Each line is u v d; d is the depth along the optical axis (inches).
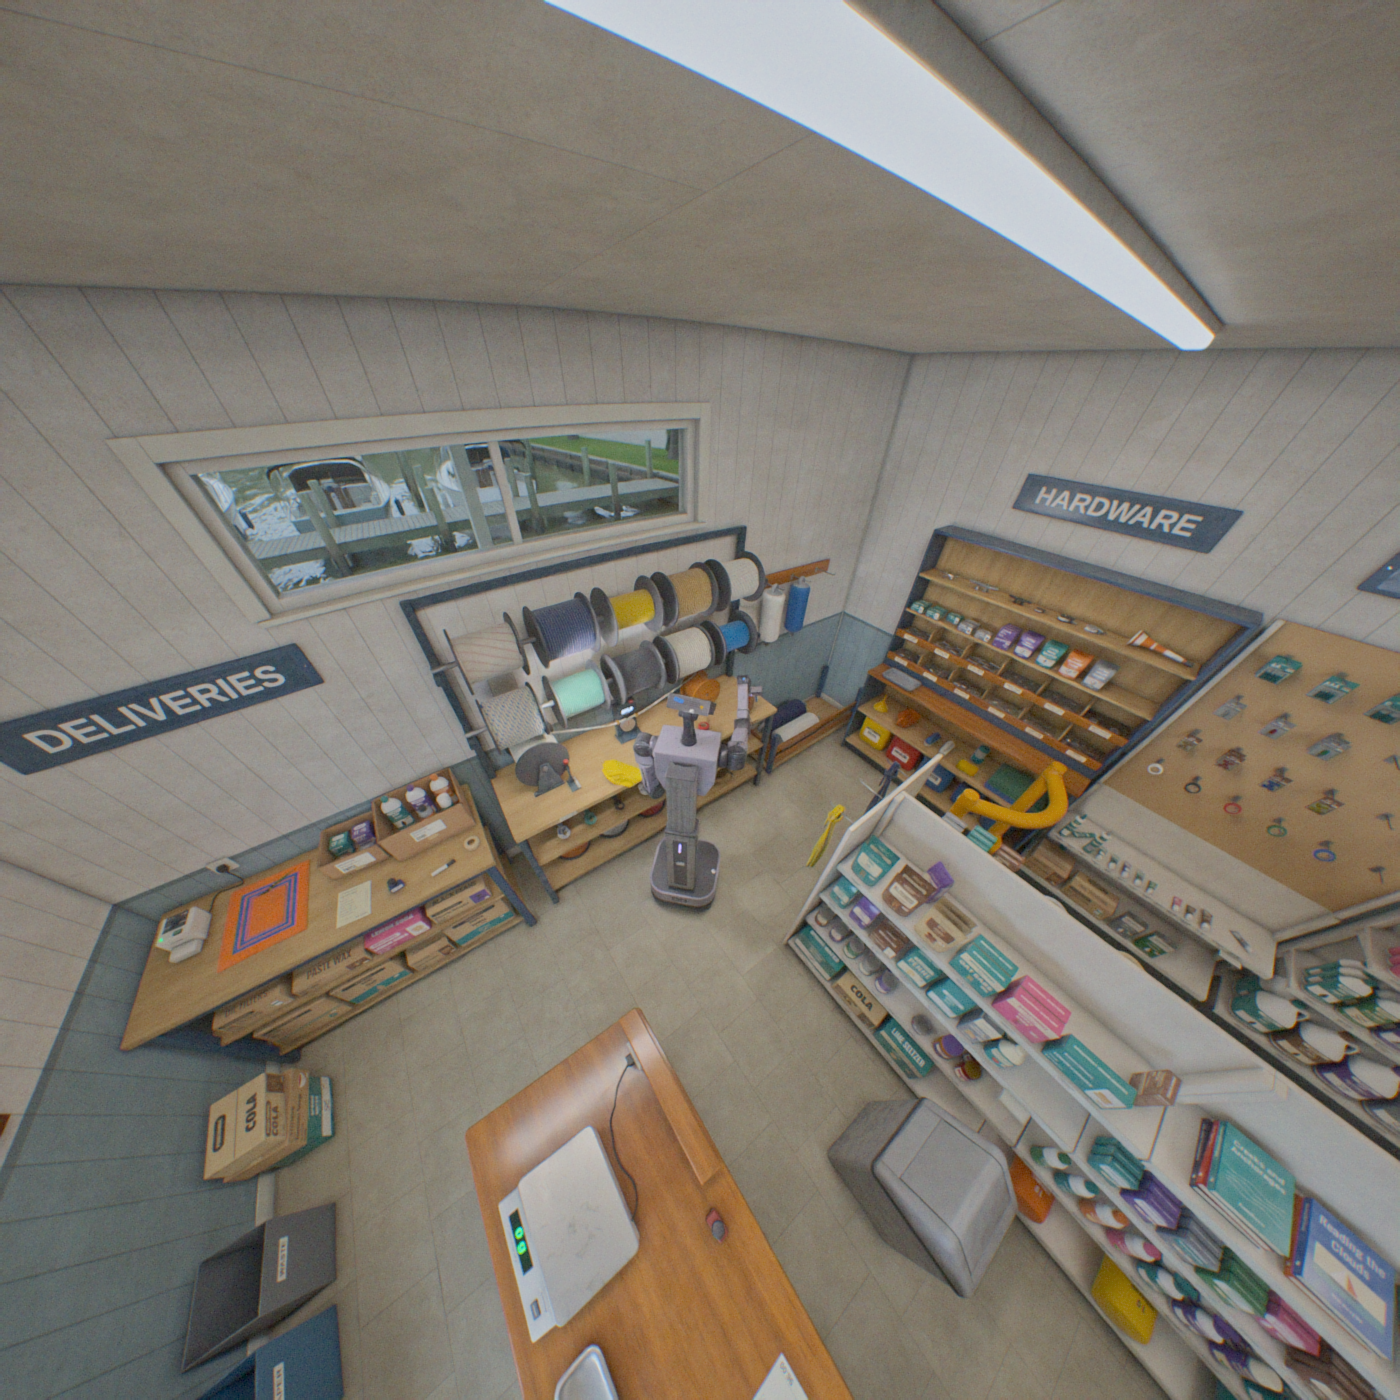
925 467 98.19
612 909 100.56
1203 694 70.54
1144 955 84.03
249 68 11.90
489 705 69.93
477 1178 40.90
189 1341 41.21
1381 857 59.07
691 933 96.12
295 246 26.14
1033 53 11.51
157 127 14.07
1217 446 59.02
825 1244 57.41
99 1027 49.35
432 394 48.10
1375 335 39.68
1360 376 46.54
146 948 60.07
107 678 44.51
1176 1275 40.16
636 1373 31.44
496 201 21.82
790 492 93.58
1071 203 17.79
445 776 81.40
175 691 48.70
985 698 104.57
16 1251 34.22
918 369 89.94
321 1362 45.95
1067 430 73.43
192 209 20.19
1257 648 63.17
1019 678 97.19
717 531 85.84
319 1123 64.21
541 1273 33.84
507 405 53.39
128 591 41.77
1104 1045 44.72
